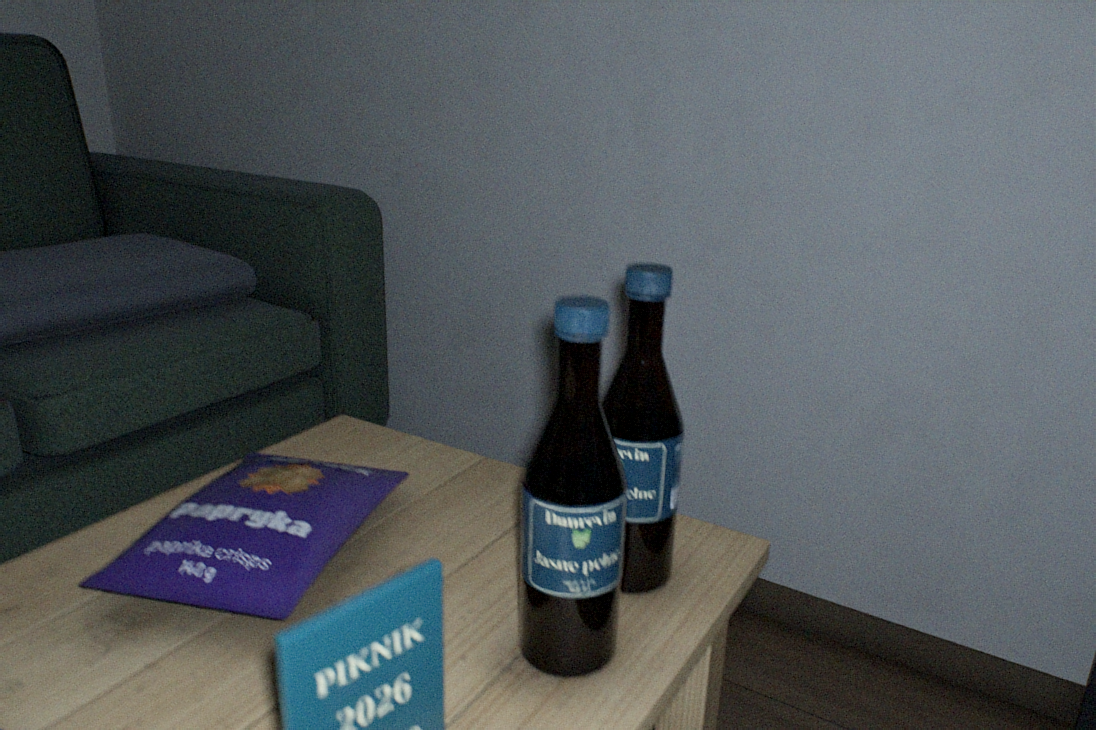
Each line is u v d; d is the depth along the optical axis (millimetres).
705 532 765
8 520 1071
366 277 1485
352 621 398
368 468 804
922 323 1135
